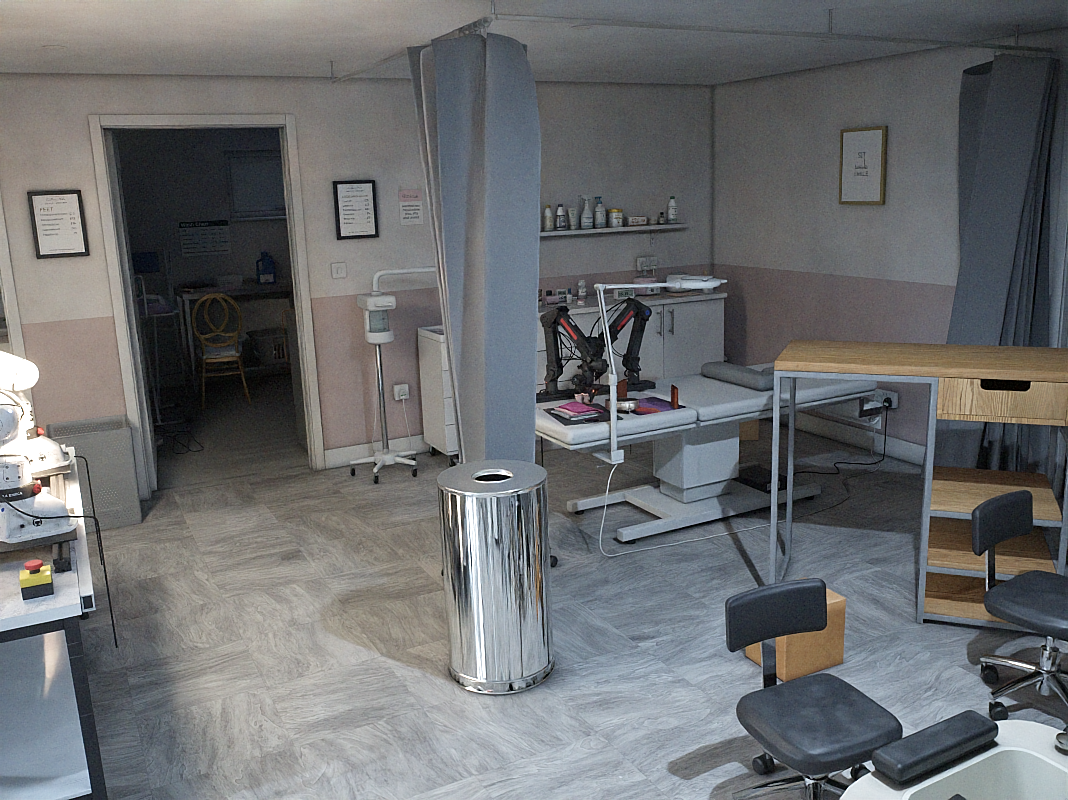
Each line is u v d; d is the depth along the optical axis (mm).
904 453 5498
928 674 3161
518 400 3409
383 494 5241
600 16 3695
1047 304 4540
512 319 3349
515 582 3061
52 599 2249
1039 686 2914
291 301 8644
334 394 5700
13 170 4697
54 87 4716
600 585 3962
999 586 2928
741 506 4679
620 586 3945
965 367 3282
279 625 3694
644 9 3574
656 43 4482
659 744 2827
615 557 4251
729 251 6678
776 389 3529
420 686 3206
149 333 8197
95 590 4079
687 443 4610
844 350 3672
